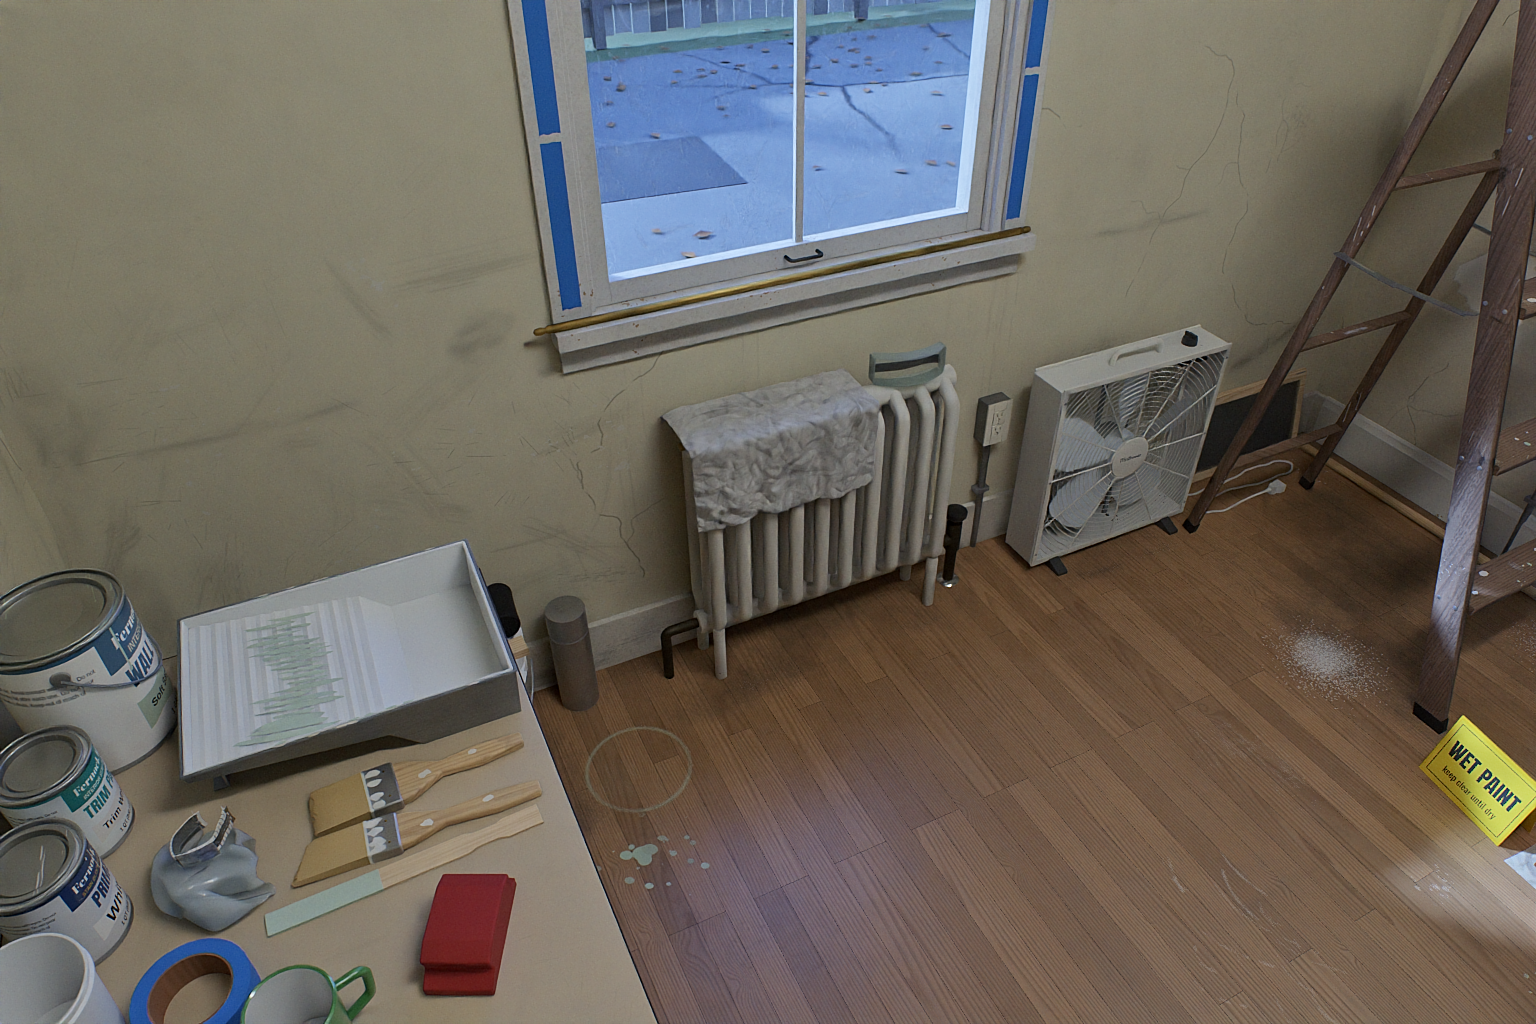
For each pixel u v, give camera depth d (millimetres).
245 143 1437
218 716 1174
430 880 1069
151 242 1451
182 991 966
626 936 1799
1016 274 2242
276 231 1522
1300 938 1776
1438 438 2712
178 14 1314
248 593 1837
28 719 1107
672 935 1800
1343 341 2915
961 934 1797
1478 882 1855
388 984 976
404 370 1737
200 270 1503
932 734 2168
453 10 1463
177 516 1697
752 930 1808
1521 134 1715
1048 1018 1672
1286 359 2297
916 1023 1669
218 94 1387
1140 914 1823
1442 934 1773
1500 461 1932
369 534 1883
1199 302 2574
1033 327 2357
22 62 1264
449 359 1763
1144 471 2623
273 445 1705
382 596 1395
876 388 2095
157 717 1202
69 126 1327
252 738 1154
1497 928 1778
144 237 1444
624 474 2069
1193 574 2578
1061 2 1907
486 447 1893
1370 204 2015
